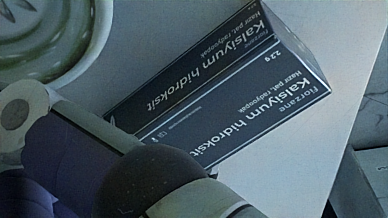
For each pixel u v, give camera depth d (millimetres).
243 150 276
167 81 210
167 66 216
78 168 79
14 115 91
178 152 79
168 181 72
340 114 265
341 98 255
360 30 221
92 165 78
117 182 74
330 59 232
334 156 296
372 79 1618
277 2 202
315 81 197
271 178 303
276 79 192
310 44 223
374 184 1713
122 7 191
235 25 196
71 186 79
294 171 301
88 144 81
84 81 217
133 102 220
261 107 203
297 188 317
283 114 209
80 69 181
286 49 181
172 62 215
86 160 79
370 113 1756
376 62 1559
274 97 200
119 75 218
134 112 215
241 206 69
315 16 211
